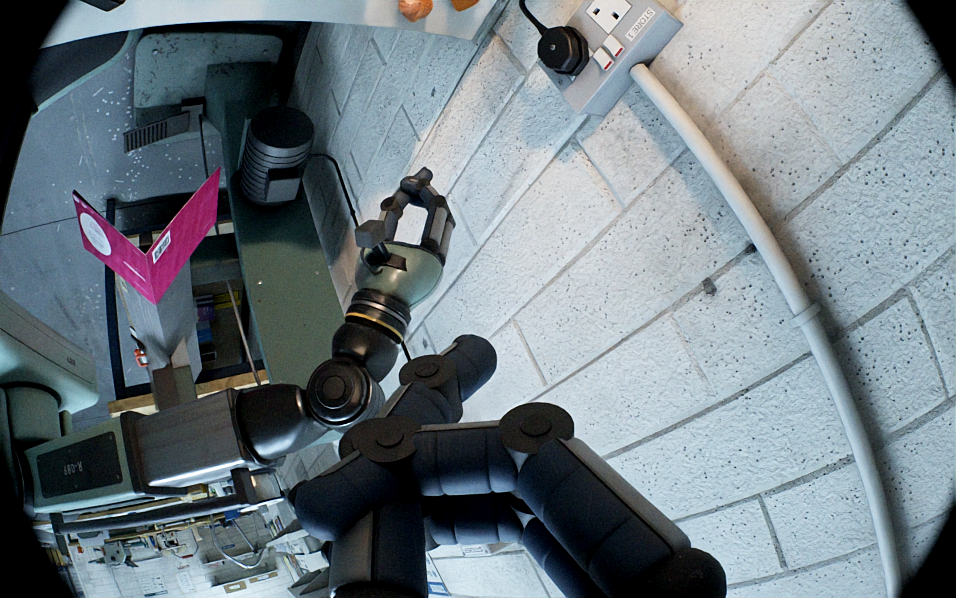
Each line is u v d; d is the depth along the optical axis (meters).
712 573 0.063
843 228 0.292
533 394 0.633
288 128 0.875
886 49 0.214
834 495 0.308
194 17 0.325
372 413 0.391
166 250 0.592
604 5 0.384
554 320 0.580
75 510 0.332
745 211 0.345
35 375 0.366
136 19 0.281
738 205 0.348
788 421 0.352
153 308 0.648
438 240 0.451
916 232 0.235
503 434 0.103
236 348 2.516
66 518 0.364
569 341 0.565
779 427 0.360
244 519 5.437
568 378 0.577
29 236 1.146
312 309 0.917
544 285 0.588
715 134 0.374
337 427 0.372
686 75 0.381
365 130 0.914
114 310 1.194
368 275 0.433
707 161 0.363
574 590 0.090
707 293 0.411
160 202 1.544
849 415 0.283
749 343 0.381
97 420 2.782
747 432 0.389
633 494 0.083
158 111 1.138
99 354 2.115
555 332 0.582
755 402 0.380
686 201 0.413
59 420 0.438
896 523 0.246
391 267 0.428
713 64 0.355
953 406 0.209
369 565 0.082
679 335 0.444
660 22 0.350
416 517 0.102
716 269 0.401
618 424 0.521
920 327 0.240
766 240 0.334
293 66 1.298
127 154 1.243
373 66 0.856
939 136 0.197
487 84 0.604
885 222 0.258
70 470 0.321
